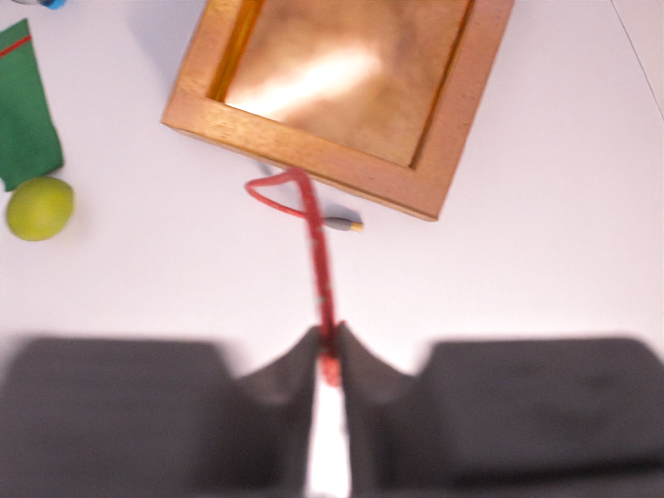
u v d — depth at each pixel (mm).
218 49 349
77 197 416
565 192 389
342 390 116
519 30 383
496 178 392
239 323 413
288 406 68
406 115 368
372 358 98
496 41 336
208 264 411
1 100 412
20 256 423
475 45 337
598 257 390
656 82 368
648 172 383
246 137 352
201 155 406
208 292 413
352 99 369
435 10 361
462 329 401
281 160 351
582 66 382
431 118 360
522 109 387
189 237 411
